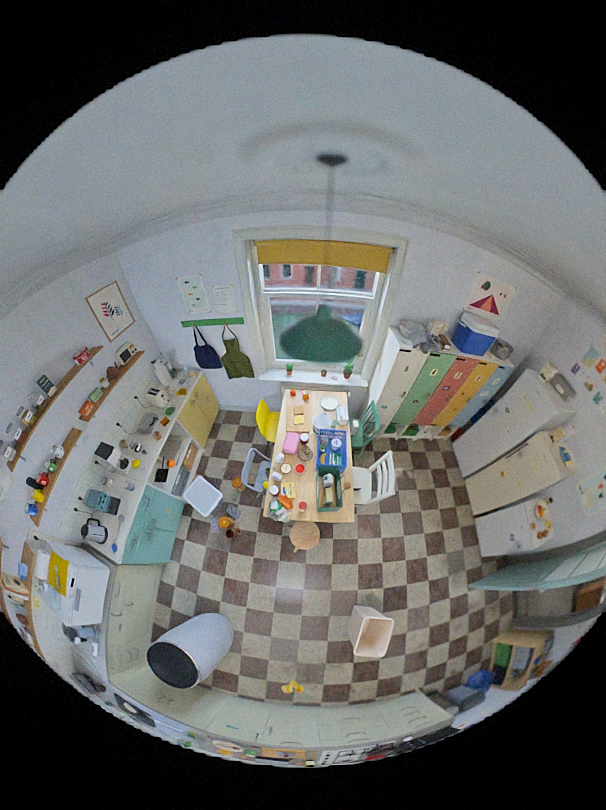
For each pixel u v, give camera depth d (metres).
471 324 1.314
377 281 1.543
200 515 2.000
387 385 1.852
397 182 0.442
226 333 1.988
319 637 1.145
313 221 1.123
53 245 0.278
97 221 0.368
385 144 0.178
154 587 1.225
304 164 0.354
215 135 0.157
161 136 0.100
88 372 1.192
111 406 1.496
